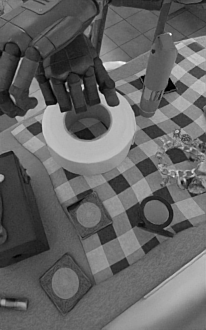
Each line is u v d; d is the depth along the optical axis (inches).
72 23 9.91
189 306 19.41
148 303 31.80
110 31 73.94
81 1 10.13
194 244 15.13
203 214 15.82
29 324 14.09
